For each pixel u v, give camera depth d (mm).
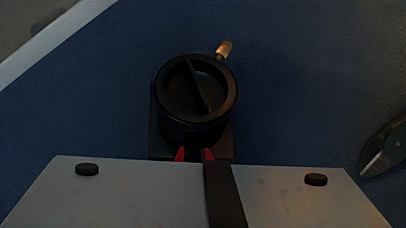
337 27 319
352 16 318
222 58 291
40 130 325
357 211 127
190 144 287
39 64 316
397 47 323
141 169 152
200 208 126
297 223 119
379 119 334
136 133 329
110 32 314
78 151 330
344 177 152
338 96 329
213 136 287
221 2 313
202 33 316
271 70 323
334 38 320
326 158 338
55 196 128
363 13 318
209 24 315
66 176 142
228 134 300
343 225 118
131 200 129
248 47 319
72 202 125
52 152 329
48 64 316
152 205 126
